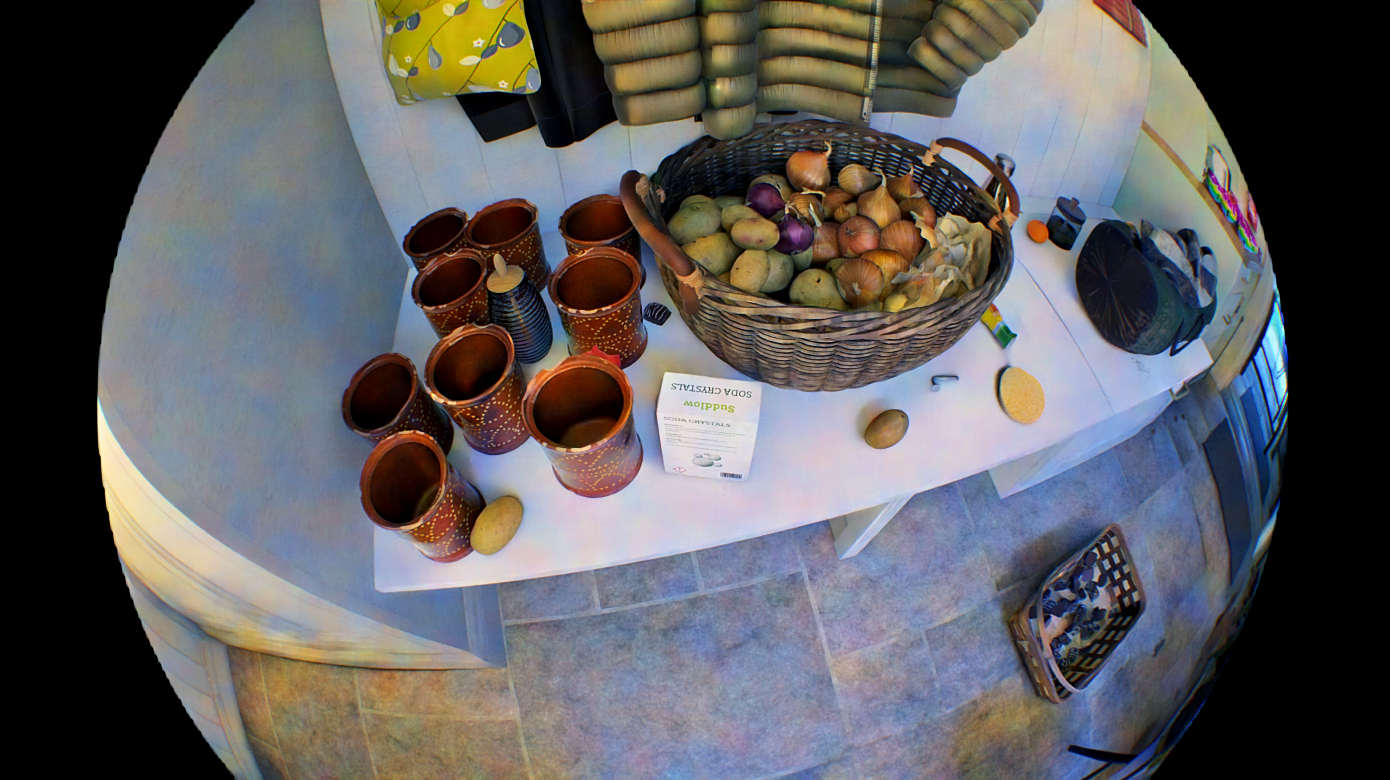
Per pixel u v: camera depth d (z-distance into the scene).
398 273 0.846
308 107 0.449
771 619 1.003
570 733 0.864
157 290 0.195
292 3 0.259
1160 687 0.692
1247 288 0.757
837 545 1.063
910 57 0.647
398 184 0.738
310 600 0.435
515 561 0.597
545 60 0.560
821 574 1.053
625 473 0.635
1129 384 0.729
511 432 0.657
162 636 0.415
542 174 0.821
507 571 0.590
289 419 0.452
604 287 0.757
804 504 0.636
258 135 0.337
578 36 0.546
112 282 0.082
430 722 0.845
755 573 1.060
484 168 0.775
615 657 0.962
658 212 0.605
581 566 0.597
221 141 0.255
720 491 0.648
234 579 0.362
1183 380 0.738
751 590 1.039
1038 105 0.797
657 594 1.038
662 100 0.546
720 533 0.618
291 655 0.801
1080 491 1.114
